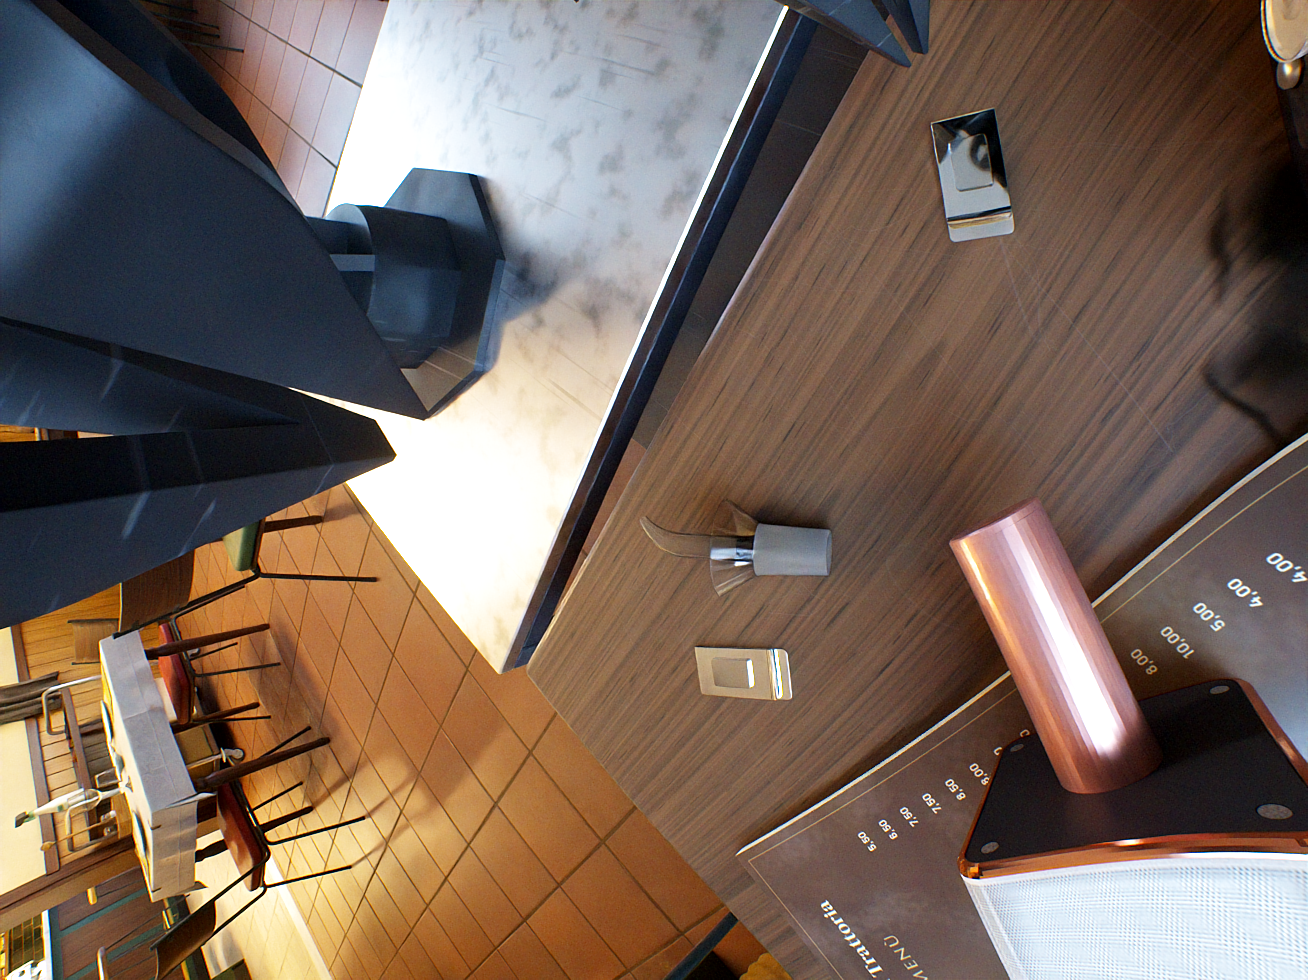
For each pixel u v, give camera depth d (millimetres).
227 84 2813
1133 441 194
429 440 537
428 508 547
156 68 58
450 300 481
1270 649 167
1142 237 185
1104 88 186
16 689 3445
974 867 151
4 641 3671
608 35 380
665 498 328
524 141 436
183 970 5687
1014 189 210
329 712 2456
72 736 3021
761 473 292
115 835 3162
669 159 362
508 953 1840
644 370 413
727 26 326
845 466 267
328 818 2680
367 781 2311
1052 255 205
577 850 1549
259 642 2948
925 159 230
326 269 60
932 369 239
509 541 482
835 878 273
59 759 3317
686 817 338
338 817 2592
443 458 526
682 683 331
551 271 430
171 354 52
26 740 3314
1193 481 183
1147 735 152
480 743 1762
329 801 2631
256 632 2960
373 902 2500
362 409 609
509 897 1785
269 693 2957
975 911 231
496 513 488
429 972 2249
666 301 386
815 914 281
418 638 1906
